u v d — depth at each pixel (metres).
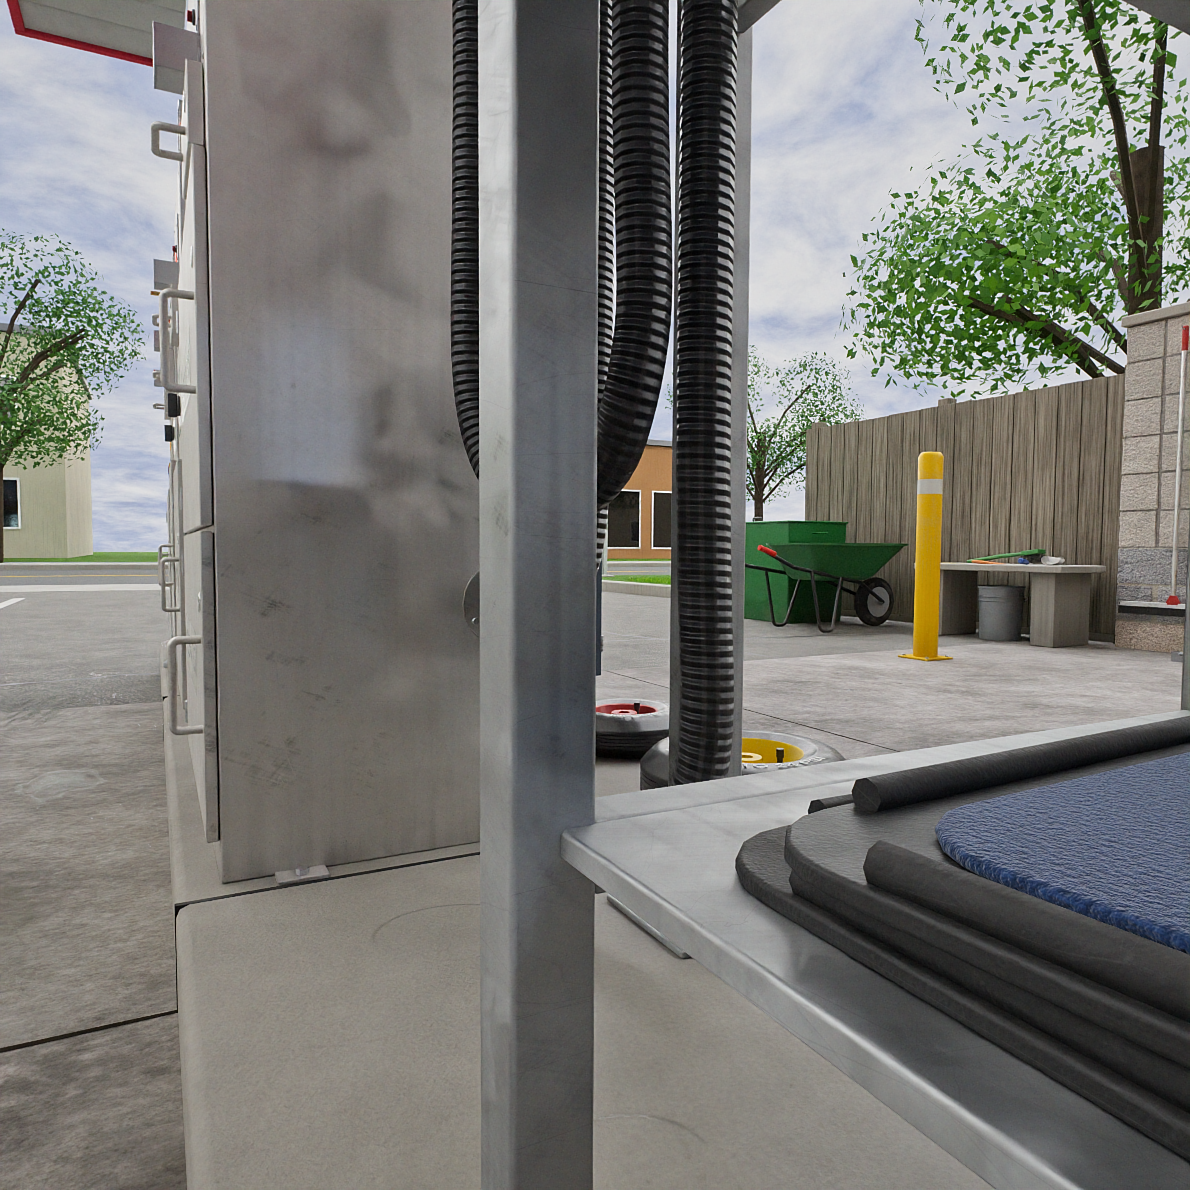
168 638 4.824
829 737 2.378
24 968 1.052
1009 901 0.177
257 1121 0.598
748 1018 0.733
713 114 0.738
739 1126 0.596
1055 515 5.084
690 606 0.764
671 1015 0.737
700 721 0.764
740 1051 0.685
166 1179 0.703
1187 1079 0.149
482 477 0.327
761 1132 0.590
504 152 0.300
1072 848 0.219
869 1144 0.578
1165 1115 0.150
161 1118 0.778
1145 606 4.501
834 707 2.833
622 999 0.763
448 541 1.124
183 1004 0.767
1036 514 5.193
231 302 0.987
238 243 0.987
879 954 0.210
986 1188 0.539
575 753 0.319
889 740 2.345
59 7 3.453
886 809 0.267
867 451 6.409
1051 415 5.093
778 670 3.695
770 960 0.218
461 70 0.867
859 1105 0.619
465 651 1.143
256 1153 0.566
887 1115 0.608
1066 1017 0.169
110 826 1.586
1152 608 4.471
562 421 0.310
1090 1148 0.150
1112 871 0.204
